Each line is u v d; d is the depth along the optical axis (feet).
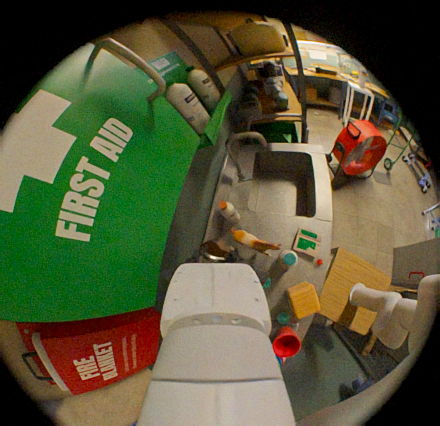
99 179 0.268
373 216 2.086
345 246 2.746
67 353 0.260
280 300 1.404
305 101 0.808
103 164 0.261
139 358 0.764
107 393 0.426
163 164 0.460
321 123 3.058
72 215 0.223
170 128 0.417
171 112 0.380
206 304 0.276
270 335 1.356
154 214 0.492
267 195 2.276
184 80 0.591
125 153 0.309
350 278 1.248
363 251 2.314
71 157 0.166
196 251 0.720
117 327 0.612
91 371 0.355
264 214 1.685
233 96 1.531
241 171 1.781
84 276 0.277
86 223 0.267
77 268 0.256
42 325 0.214
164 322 0.245
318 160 1.286
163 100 0.315
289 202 2.039
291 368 1.226
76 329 0.390
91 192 0.258
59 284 0.199
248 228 1.780
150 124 0.334
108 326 0.576
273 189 2.224
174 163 0.508
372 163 1.476
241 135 1.058
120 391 0.534
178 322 0.219
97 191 0.274
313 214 1.421
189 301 0.289
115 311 0.382
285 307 1.351
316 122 3.208
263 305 0.279
